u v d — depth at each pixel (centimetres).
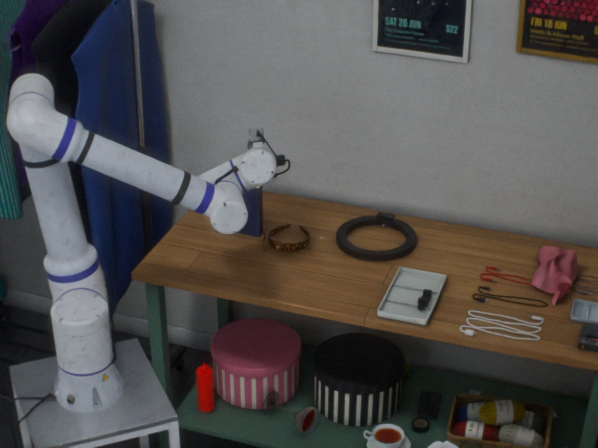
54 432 288.9
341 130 364.3
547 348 301.2
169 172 281.2
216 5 357.6
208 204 285.8
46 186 286.9
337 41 349.6
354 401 357.3
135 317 433.6
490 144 348.8
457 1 329.3
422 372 389.3
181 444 379.0
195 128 382.8
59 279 300.1
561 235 355.3
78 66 316.1
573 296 324.7
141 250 374.3
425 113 351.3
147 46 351.6
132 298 429.5
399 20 338.5
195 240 352.2
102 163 273.8
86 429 290.4
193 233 356.1
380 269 337.7
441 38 336.7
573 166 342.6
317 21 348.6
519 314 316.2
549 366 380.5
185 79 374.8
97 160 273.1
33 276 442.3
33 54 336.9
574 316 314.7
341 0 342.4
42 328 439.9
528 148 345.0
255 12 354.2
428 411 368.5
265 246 349.3
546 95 334.6
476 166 354.1
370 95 354.8
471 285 329.9
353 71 352.7
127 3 336.0
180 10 362.8
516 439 344.0
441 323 312.0
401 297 323.2
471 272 336.5
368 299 322.8
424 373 388.7
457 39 335.1
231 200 284.8
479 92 341.7
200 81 373.2
